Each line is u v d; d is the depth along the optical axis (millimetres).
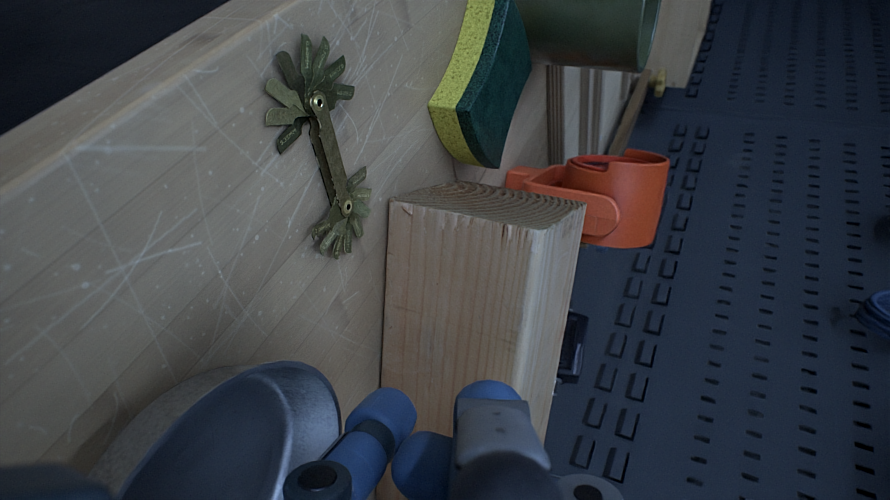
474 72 293
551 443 596
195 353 183
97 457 157
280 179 202
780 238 749
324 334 251
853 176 812
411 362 293
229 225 184
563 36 344
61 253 135
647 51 375
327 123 210
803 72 1039
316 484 157
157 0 274
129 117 144
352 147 239
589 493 154
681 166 899
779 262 719
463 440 115
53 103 195
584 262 782
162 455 165
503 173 429
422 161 301
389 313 292
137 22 251
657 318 683
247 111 180
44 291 134
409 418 209
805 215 772
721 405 592
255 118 184
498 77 305
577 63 362
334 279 249
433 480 169
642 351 653
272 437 213
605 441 586
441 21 286
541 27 347
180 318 174
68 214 135
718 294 700
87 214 139
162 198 158
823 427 556
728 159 891
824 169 834
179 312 173
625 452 568
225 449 190
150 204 155
